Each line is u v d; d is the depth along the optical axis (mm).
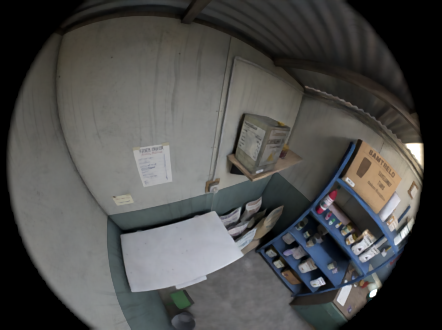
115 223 742
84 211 375
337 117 691
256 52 516
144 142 564
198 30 334
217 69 513
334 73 292
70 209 255
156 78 416
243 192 1439
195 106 591
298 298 574
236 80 596
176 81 468
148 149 596
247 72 588
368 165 321
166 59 380
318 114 874
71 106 234
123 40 218
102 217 566
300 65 452
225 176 1064
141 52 304
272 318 447
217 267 666
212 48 426
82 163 399
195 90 538
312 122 961
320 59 318
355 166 417
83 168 414
